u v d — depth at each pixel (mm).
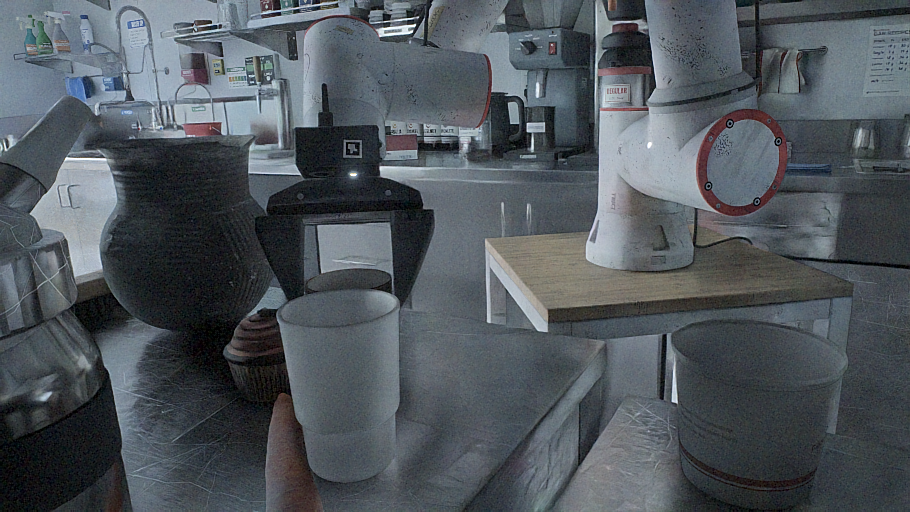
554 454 467
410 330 596
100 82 3743
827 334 751
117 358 556
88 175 2958
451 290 2038
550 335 569
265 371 453
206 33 2840
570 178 1716
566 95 2095
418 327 603
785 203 1467
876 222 1385
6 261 190
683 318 719
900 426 1450
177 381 504
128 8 3176
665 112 684
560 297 732
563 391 463
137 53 3502
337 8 2427
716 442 351
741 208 684
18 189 219
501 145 2249
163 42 3368
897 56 1770
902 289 1386
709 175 663
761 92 1908
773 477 343
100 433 221
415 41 725
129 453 400
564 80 2087
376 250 2162
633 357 1768
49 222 3250
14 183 218
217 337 597
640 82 1754
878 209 1378
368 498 345
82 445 212
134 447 407
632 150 777
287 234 541
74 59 3510
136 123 3566
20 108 3713
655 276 799
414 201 560
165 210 548
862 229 1402
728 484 355
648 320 713
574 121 2102
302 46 2881
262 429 424
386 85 608
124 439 417
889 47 1775
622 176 820
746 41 1960
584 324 703
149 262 539
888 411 1456
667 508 357
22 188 220
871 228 1393
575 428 505
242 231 575
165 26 3330
